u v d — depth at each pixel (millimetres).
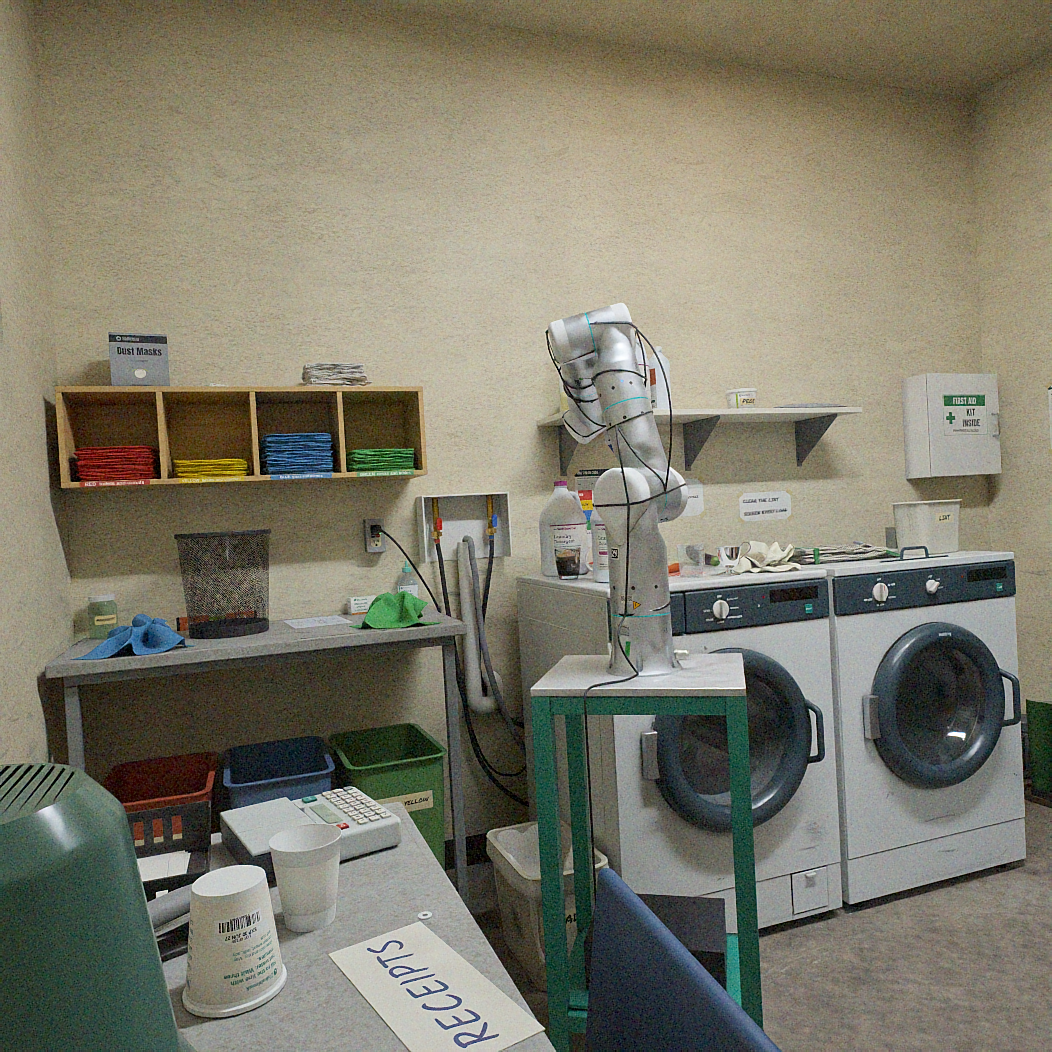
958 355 3554
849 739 2324
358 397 2558
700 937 1647
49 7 2387
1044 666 3406
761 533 3210
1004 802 2523
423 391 2758
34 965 104
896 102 3444
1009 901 2356
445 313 2784
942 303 3525
